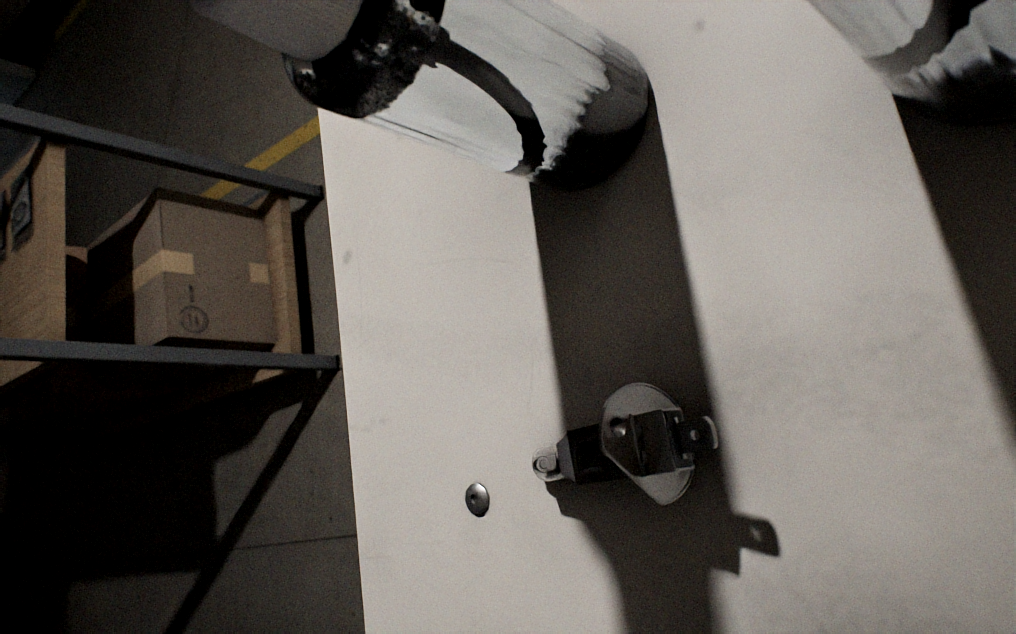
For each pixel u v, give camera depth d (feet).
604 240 0.569
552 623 0.566
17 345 4.046
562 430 0.577
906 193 0.437
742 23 0.514
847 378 0.448
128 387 6.095
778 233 0.483
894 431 0.429
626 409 0.482
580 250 0.583
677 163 0.535
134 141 4.860
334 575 5.355
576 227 0.587
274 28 0.380
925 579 0.413
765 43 0.502
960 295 0.415
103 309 5.658
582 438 0.523
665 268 0.533
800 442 0.462
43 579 8.688
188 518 6.744
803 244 0.472
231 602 6.166
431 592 0.650
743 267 0.496
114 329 5.504
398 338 0.711
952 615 0.404
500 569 0.603
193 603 6.545
